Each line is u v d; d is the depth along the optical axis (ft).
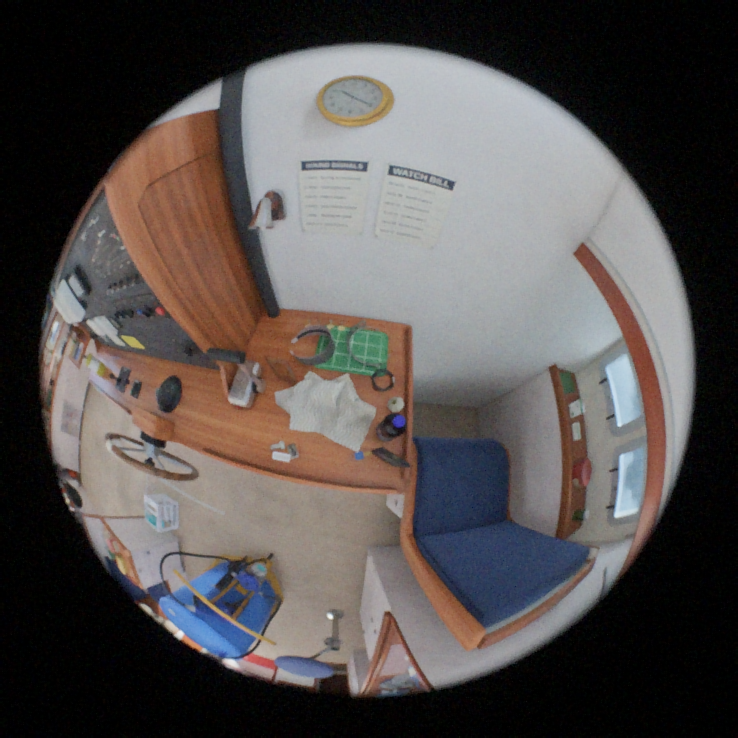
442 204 1.130
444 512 2.514
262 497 3.824
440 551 1.784
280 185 1.043
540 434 2.907
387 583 1.976
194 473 1.545
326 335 2.275
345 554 3.461
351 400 1.870
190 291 1.046
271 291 2.010
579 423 2.431
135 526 1.484
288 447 1.734
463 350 2.907
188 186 0.557
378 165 0.921
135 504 2.415
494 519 2.451
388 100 0.403
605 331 1.666
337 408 1.941
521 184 0.750
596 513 1.285
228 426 1.743
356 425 1.919
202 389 1.852
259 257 1.563
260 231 1.430
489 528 2.223
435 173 0.908
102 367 1.475
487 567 1.221
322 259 1.758
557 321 1.910
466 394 4.520
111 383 1.517
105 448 2.664
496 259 1.466
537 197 0.778
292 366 2.110
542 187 0.674
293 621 2.103
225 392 1.829
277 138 0.650
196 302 1.147
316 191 1.119
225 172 0.713
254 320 2.195
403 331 2.466
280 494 3.935
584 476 1.723
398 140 0.717
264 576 2.249
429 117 0.498
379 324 2.469
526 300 1.791
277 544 3.340
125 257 0.448
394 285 1.993
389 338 2.396
